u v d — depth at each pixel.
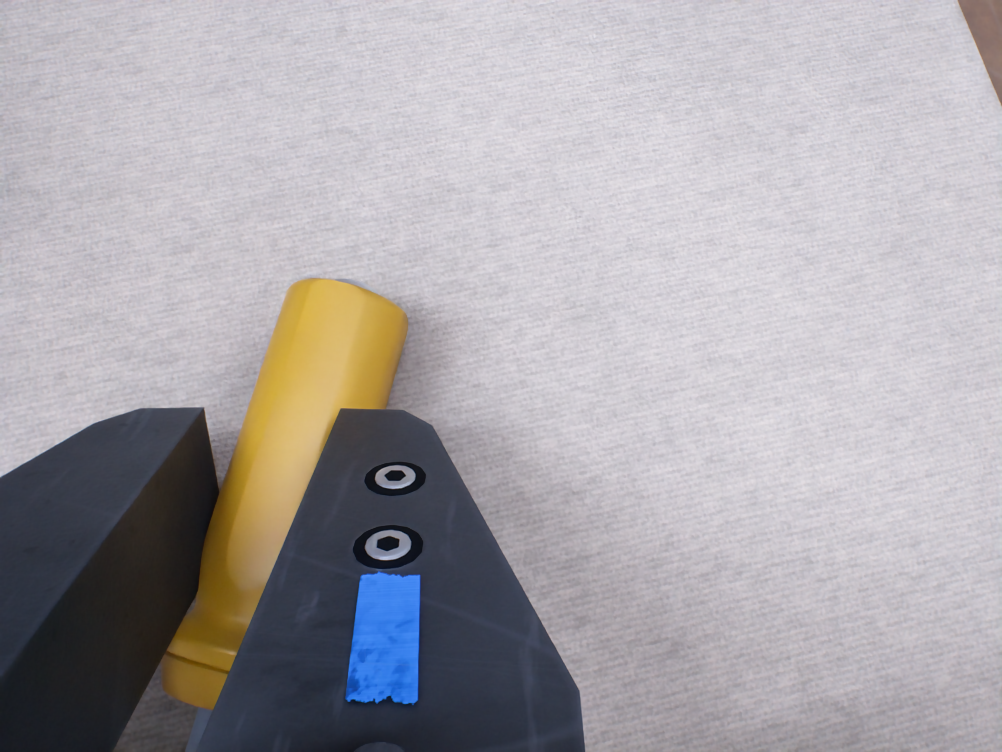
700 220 0.162
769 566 0.146
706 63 0.171
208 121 0.164
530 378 0.153
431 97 0.167
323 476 0.109
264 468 0.125
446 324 0.155
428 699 0.075
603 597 0.143
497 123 0.166
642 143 0.166
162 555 0.112
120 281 0.155
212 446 0.148
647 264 0.159
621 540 0.146
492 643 0.082
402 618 0.084
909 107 0.170
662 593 0.144
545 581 0.144
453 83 0.168
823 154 0.167
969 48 0.174
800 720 0.139
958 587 0.146
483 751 0.070
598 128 0.167
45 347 0.152
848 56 0.173
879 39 0.174
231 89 0.166
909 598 0.145
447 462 0.113
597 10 0.174
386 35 0.170
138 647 0.105
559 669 0.079
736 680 0.141
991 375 0.156
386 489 0.106
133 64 0.167
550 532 0.146
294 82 0.167
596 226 0.161
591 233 0.161
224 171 0.162
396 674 0.077
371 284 0.157
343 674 0.078
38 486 0.106
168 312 0.154
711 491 0.149
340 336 0.131
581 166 0.164
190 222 0.159
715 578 0.145
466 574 0.092
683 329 0.156
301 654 0.080
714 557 0.146
